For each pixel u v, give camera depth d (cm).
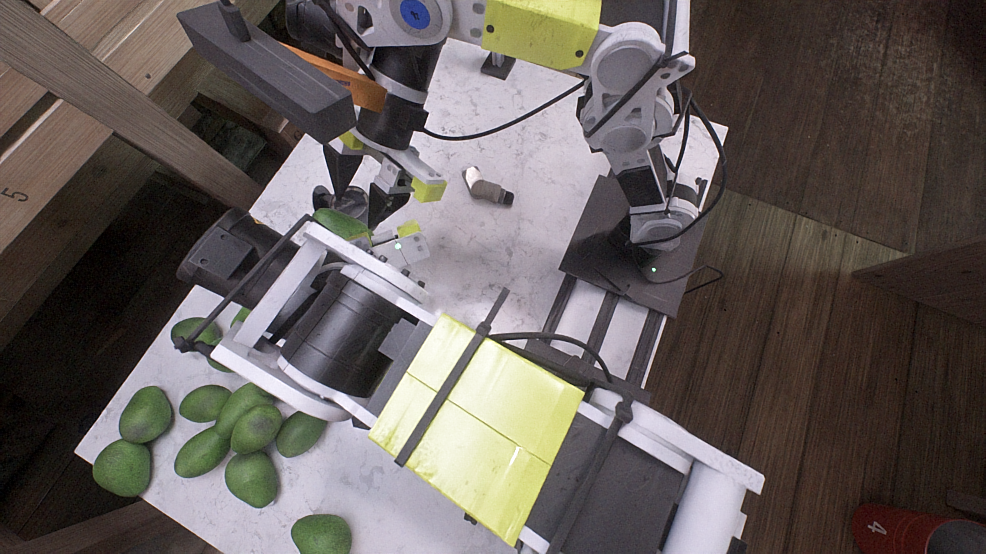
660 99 27.6
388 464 52.6
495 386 15.2
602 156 67.3
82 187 75.6
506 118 70.8
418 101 31.8
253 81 21.1
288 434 49.3
